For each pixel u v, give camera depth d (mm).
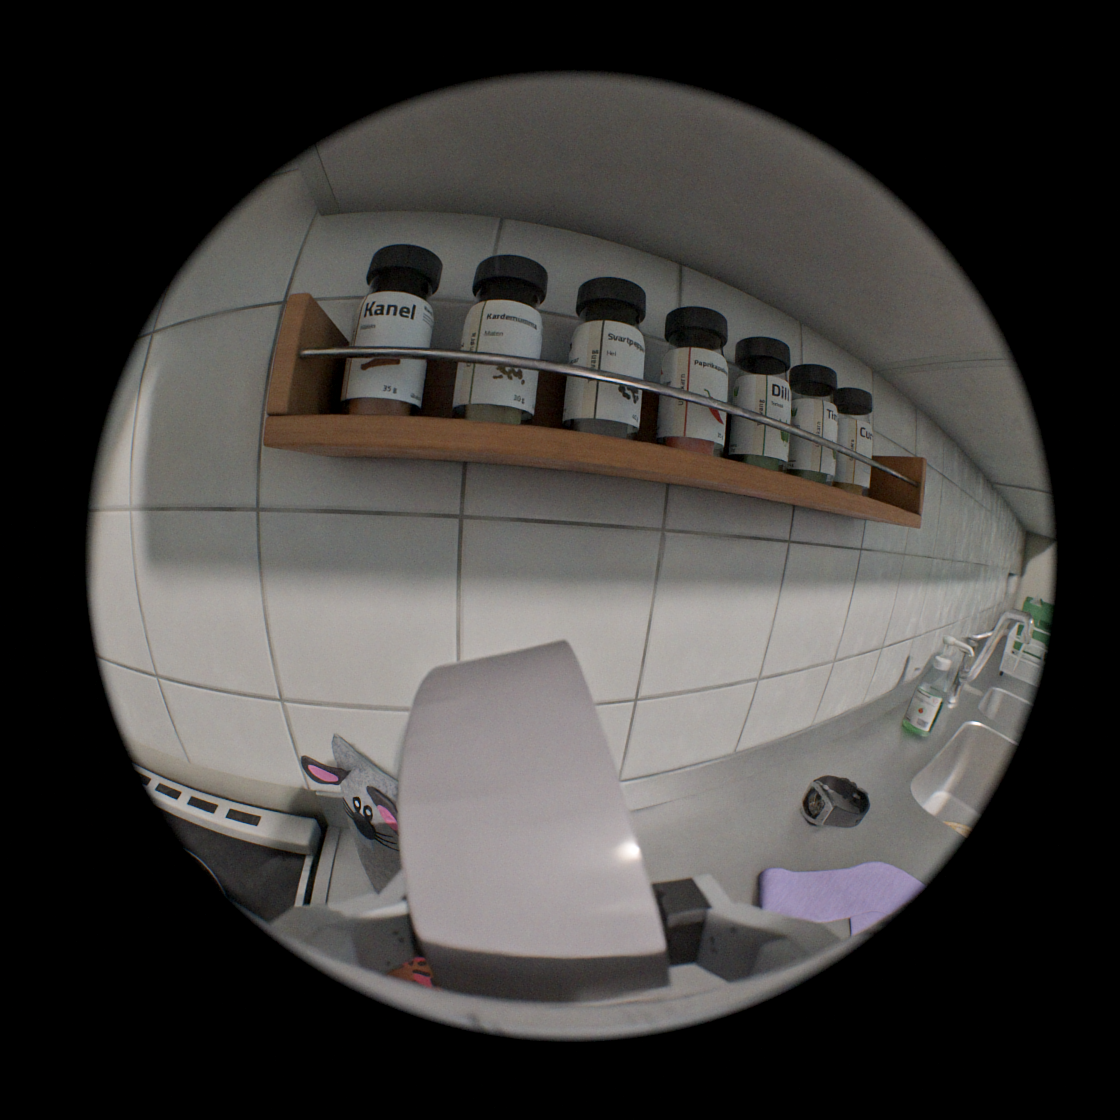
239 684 207
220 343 157
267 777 224
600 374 160
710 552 296
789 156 94
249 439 183
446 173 142
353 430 132
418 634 243
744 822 307
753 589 319
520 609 260
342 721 237
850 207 113
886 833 239
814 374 227
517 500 245
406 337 150
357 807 157
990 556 633
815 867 227
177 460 164
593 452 163
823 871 218
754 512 303
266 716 218
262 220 137
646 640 295
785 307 264
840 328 265
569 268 219
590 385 181
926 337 207
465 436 146
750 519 303
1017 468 372
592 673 287
